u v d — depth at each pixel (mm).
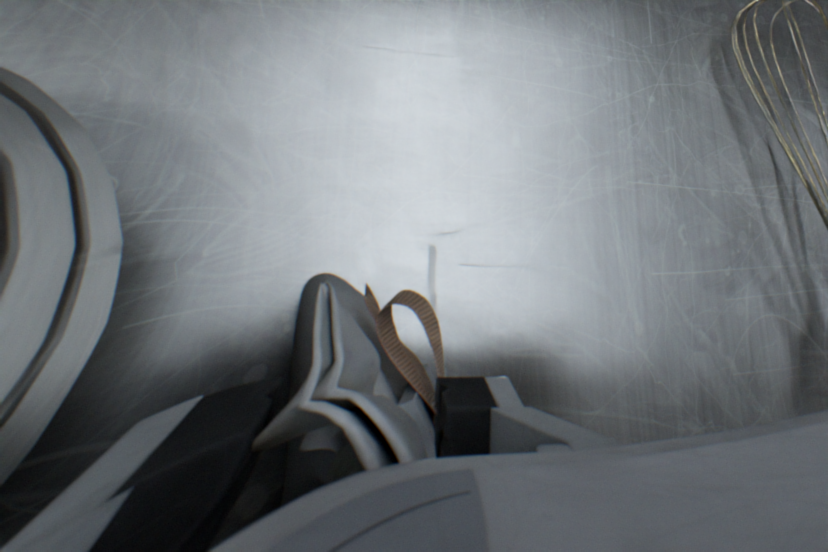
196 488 82
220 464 83
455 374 206
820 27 380
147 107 189
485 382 111
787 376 270
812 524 62
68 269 106
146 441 86
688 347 254
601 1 305
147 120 188
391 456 92
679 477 70
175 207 182
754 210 299
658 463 73
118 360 168
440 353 128
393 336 130
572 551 55
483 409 99
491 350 217
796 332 282
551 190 254
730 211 292
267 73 217
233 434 84
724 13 344
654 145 286
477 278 226
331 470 100
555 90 273
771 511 64
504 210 241
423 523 57
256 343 178
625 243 260
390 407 101
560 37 285
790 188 316
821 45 373
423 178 231
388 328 129
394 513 58
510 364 218
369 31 244
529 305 231
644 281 257
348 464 101
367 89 234
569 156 264
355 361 102
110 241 117
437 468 65
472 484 62
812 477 71
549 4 290
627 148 279
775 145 322
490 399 103
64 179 109
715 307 268
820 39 375
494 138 251
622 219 264
